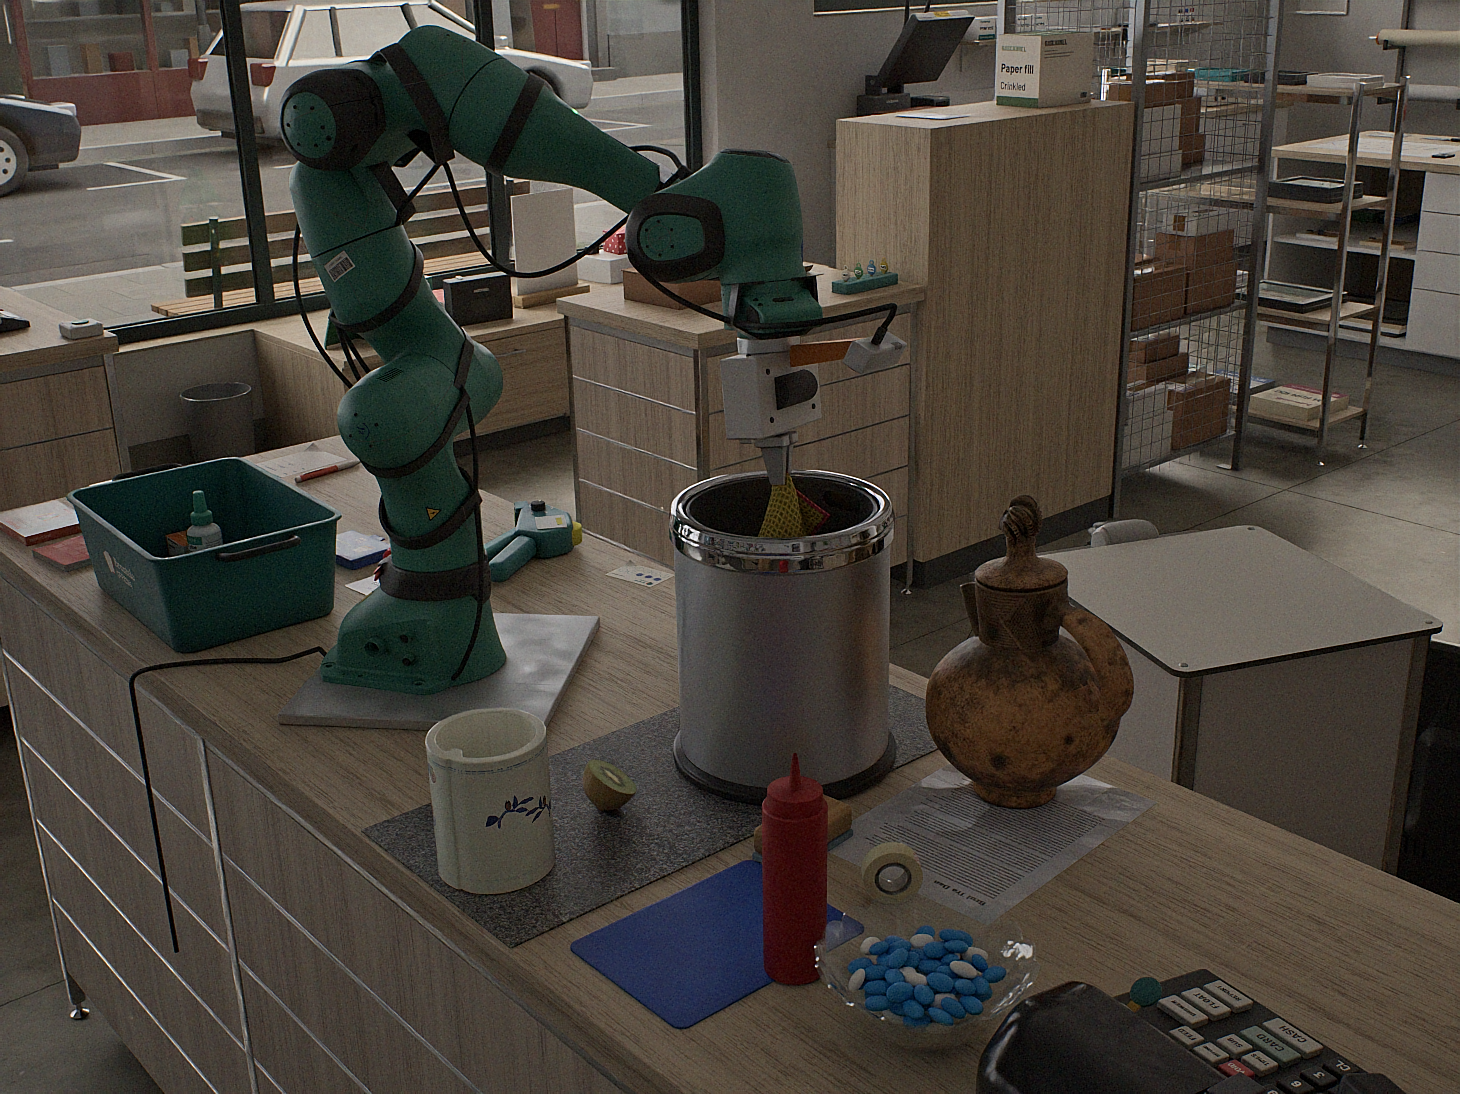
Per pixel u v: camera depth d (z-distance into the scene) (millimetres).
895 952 1318
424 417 1786
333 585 2171
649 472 4230
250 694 1953
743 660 1624
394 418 1760
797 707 1633
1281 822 2283
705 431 4020
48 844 2737
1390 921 1448
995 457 4773
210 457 5859
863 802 1673
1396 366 6971
